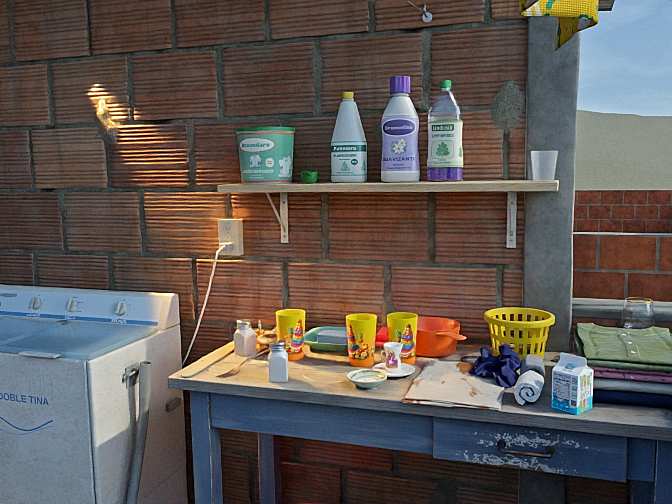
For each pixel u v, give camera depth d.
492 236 1.862
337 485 2.123
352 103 1.836
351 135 1.829
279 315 1.777
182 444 2.193
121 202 2.251
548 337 1.835
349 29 1.919
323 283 2.048
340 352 1.864
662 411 1.386
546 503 1.898
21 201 2.391
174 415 2.142
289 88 2.003
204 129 2.116
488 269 1.877
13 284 2.455
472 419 1.430
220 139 2.102
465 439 1.471
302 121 2.005
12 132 2.362
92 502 1.812
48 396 1.814
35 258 2.411
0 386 1.867
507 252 1.856
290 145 1.909
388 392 1.532
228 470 2.249
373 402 1.500
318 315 2.068
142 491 1.987
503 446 1.432
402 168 1.784
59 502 1.851
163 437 2.085
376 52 1.903
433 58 1.853
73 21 2.221
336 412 1.586
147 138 2.185
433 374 1.630
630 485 1.834
